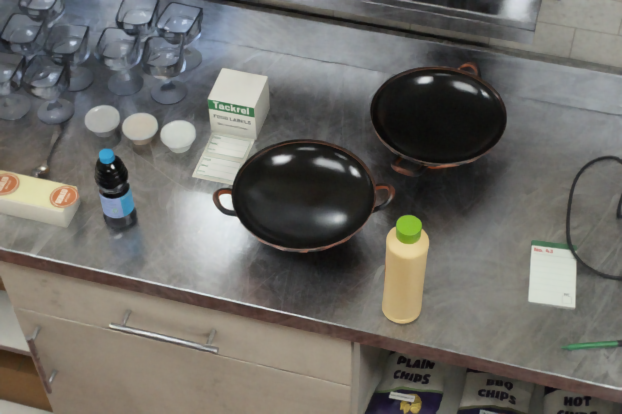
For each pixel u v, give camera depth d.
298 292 1.868
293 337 1.914
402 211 1.977
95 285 1.962
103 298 1.989
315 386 2.021
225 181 2.023
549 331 1.815
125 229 1.956
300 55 2.229
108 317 2.035
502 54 2.086
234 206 1.862
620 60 2.064
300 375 2.007
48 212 1.937
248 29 2.214
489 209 1.979
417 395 2.154
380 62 2.185
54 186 1.959
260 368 2.026
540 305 1.848
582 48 2.067
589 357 1.783
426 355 1.822
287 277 1.888
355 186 1.924
